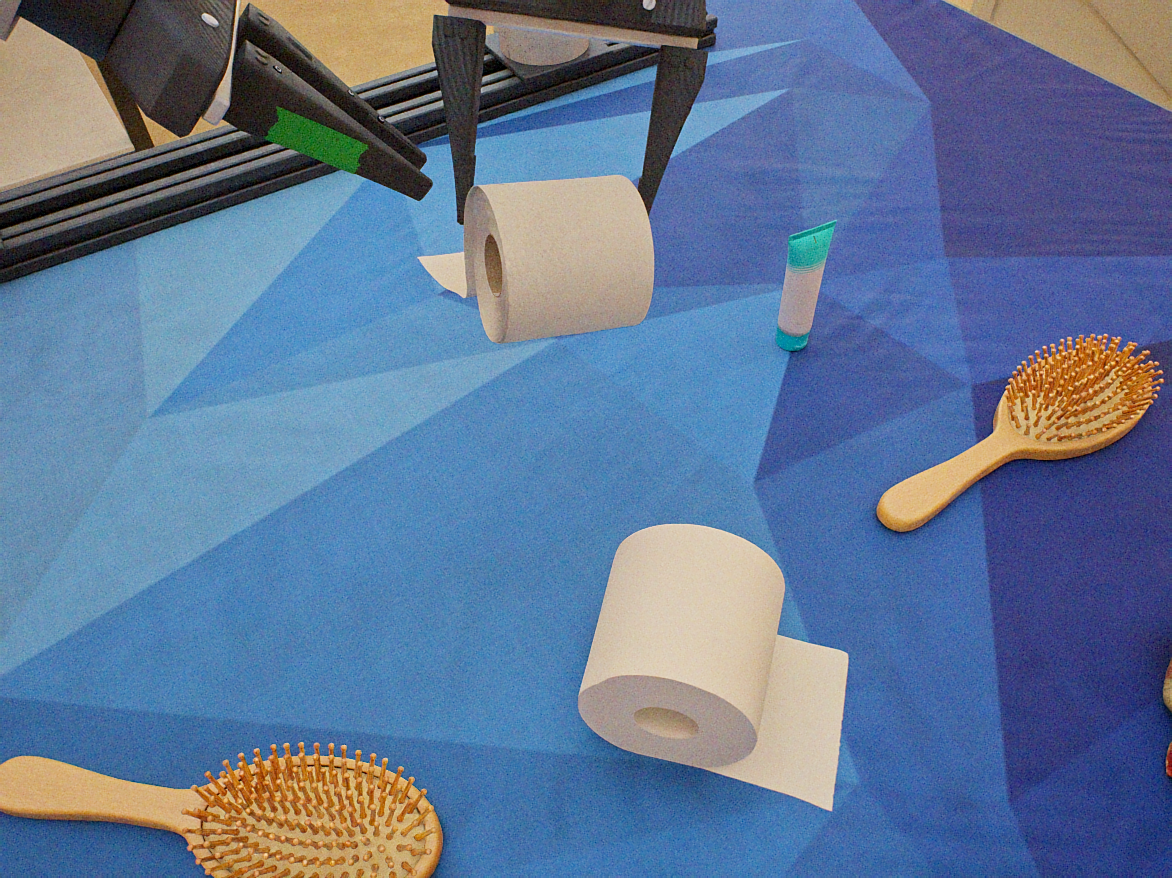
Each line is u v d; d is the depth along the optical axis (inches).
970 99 36.03
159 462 24.93
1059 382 23.85
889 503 22.71
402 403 26.12
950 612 21.26
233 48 13.29
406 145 15.50
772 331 27.65
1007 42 38.96
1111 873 17.50
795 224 31.08
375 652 21.00
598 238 15.33
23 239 29.74
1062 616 21.11
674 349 27.26
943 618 21.16
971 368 26.40
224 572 22.54
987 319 27.73
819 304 28.39
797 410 25.52
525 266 14.94
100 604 22.04
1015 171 32.75
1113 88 36.27
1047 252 29.73
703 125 35.33
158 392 26.68
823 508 23.30
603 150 34.39
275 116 13.21
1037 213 31.10
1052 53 38.24
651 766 19.10
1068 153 33.39
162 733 19.87
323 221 31.95
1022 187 32.10
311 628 21.45
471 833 18.32
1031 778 18.72
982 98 36.06
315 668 20.78
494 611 21.61
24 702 20.44
